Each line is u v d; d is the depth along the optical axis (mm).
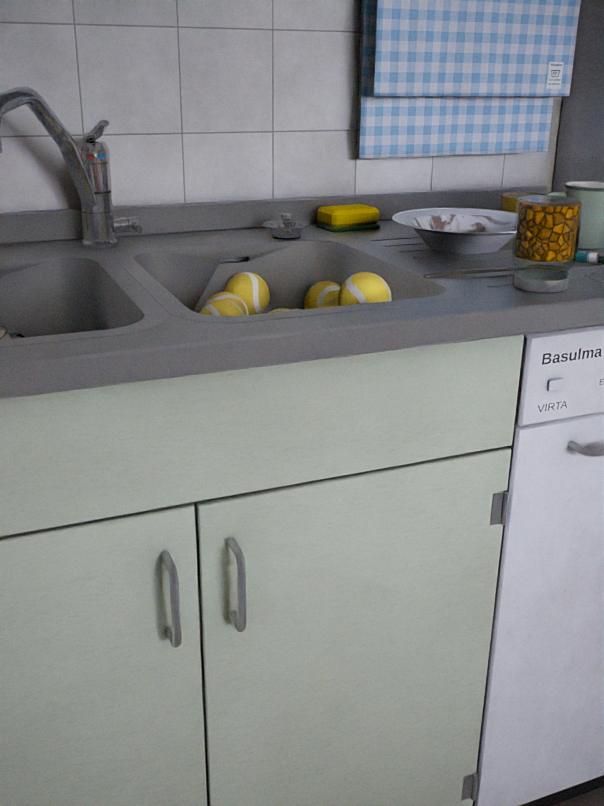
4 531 833
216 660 987
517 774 1280
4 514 827
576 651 1233
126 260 1173
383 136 1417
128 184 1324
